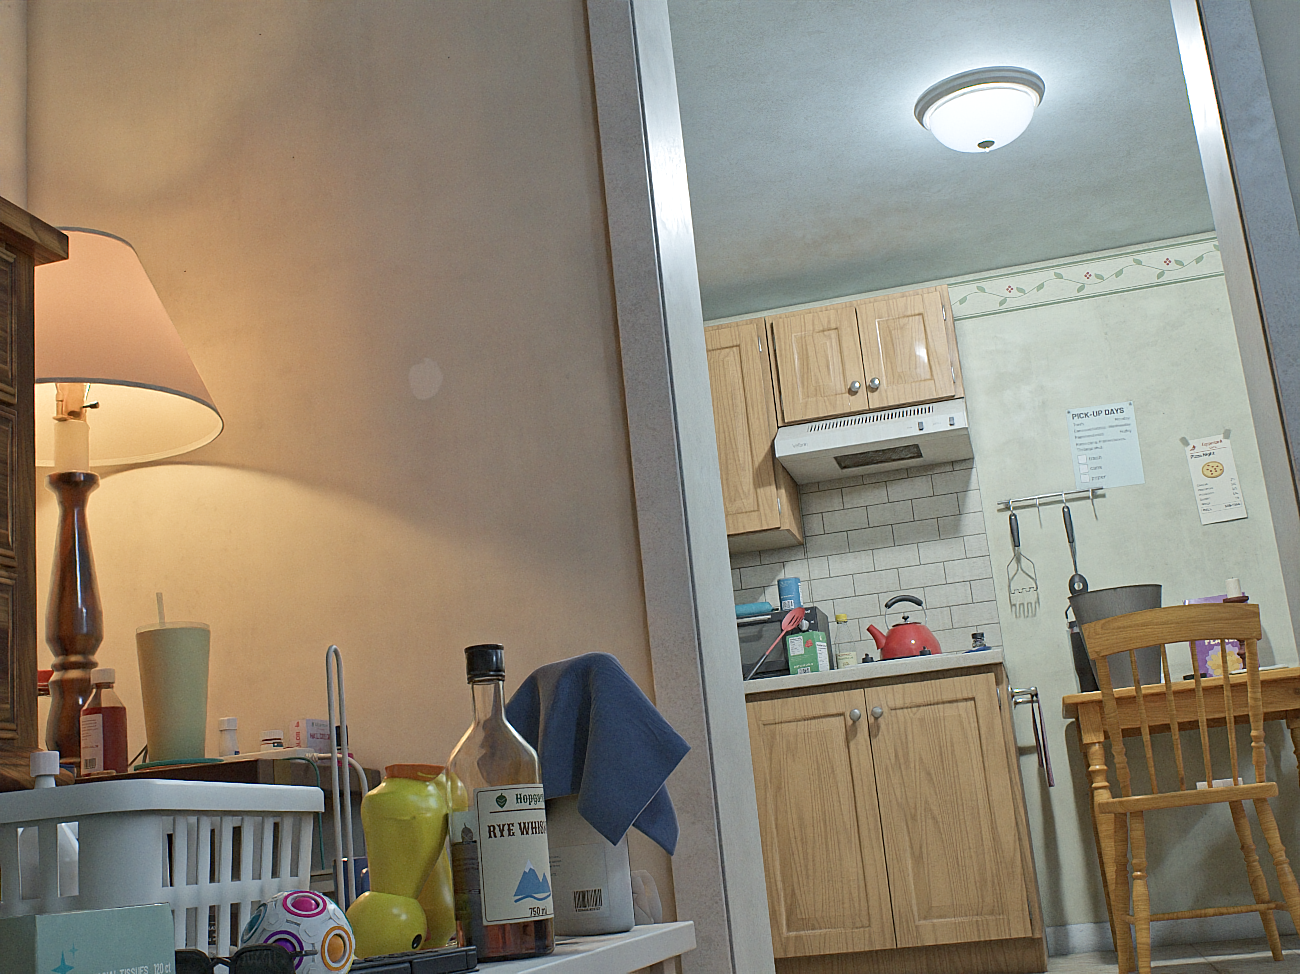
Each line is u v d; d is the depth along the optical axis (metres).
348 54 2.617
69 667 2.192
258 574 2.450
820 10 3.515
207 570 2.467
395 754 2.349
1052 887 4.855
